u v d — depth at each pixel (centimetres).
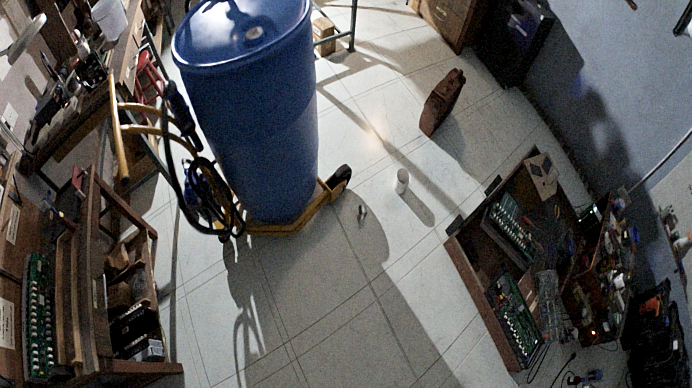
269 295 118.2
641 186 103.8
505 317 101.7
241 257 124.9
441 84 143.2
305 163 101.3
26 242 44.1
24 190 47.7
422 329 114.7
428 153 159.6
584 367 97.8
